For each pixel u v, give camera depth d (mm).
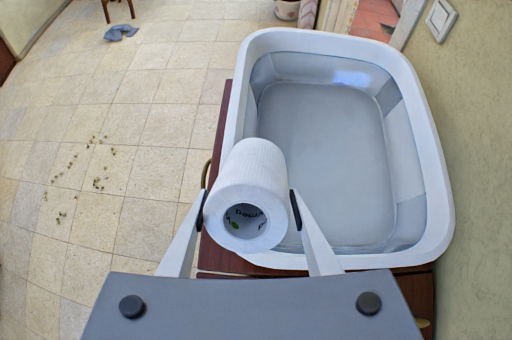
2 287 990
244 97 383
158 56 1839
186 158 1456
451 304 324
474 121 329
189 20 2058
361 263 258
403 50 566
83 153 1453
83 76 1764
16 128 1540
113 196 1338
